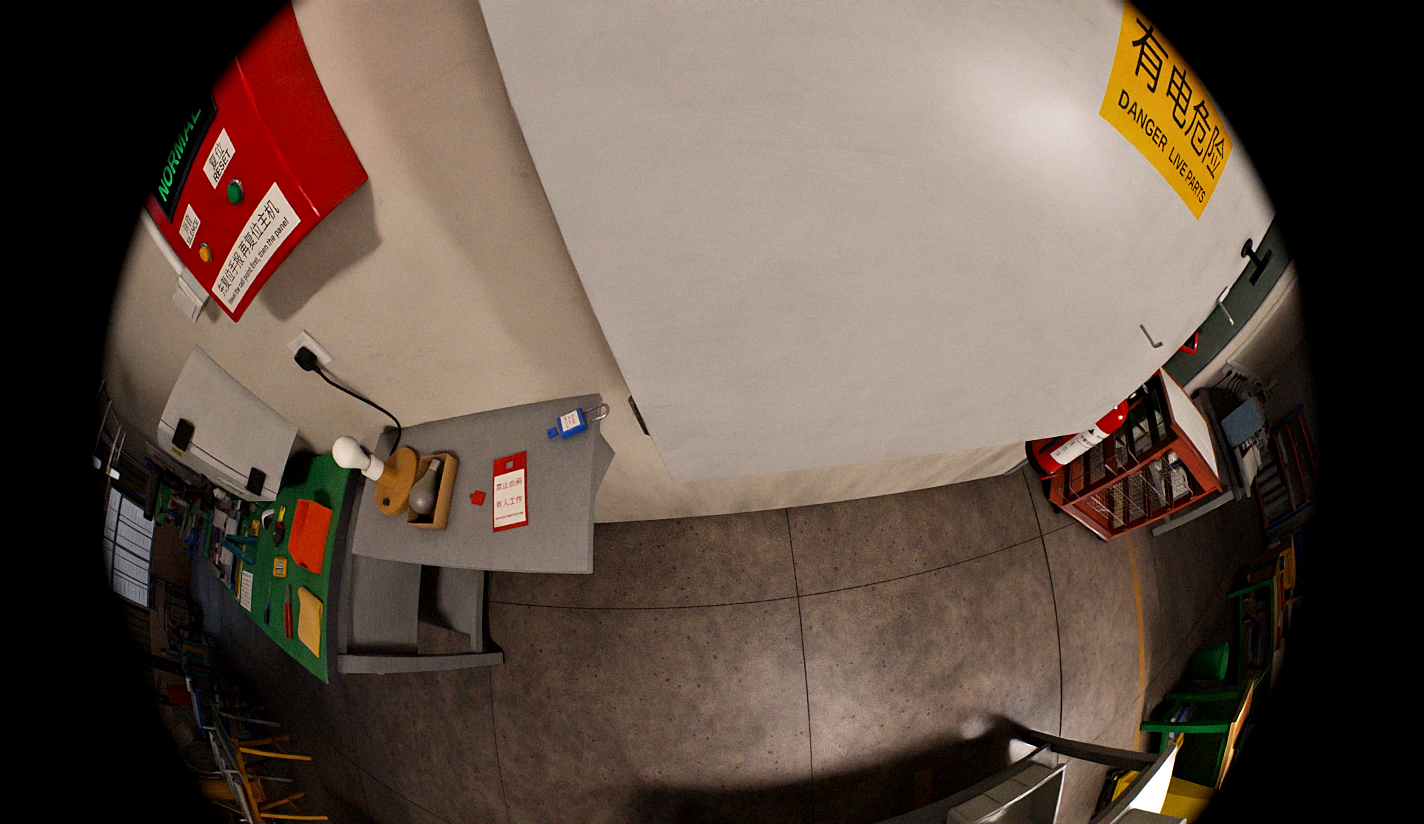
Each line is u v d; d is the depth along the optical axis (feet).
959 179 0.356
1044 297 0.548
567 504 1.607
